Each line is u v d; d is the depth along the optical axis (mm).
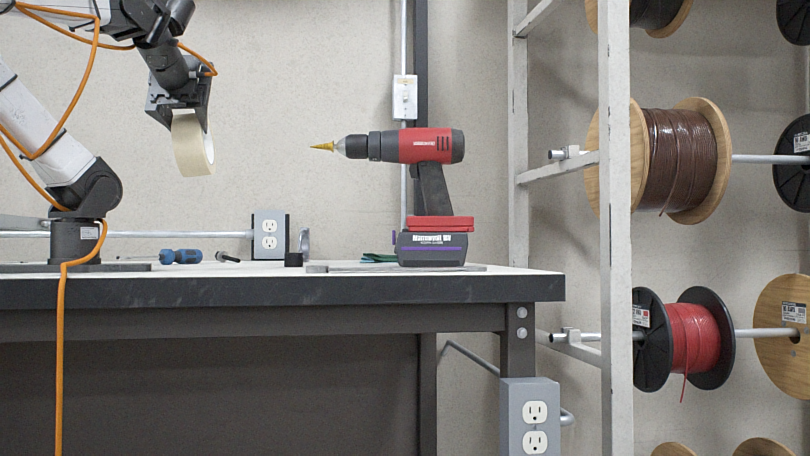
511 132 1649
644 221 1784
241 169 1618
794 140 1468
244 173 1619
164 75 1063
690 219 1372
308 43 1653
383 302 849
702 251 1808
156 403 1487
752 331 1392
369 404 1563
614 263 1127
